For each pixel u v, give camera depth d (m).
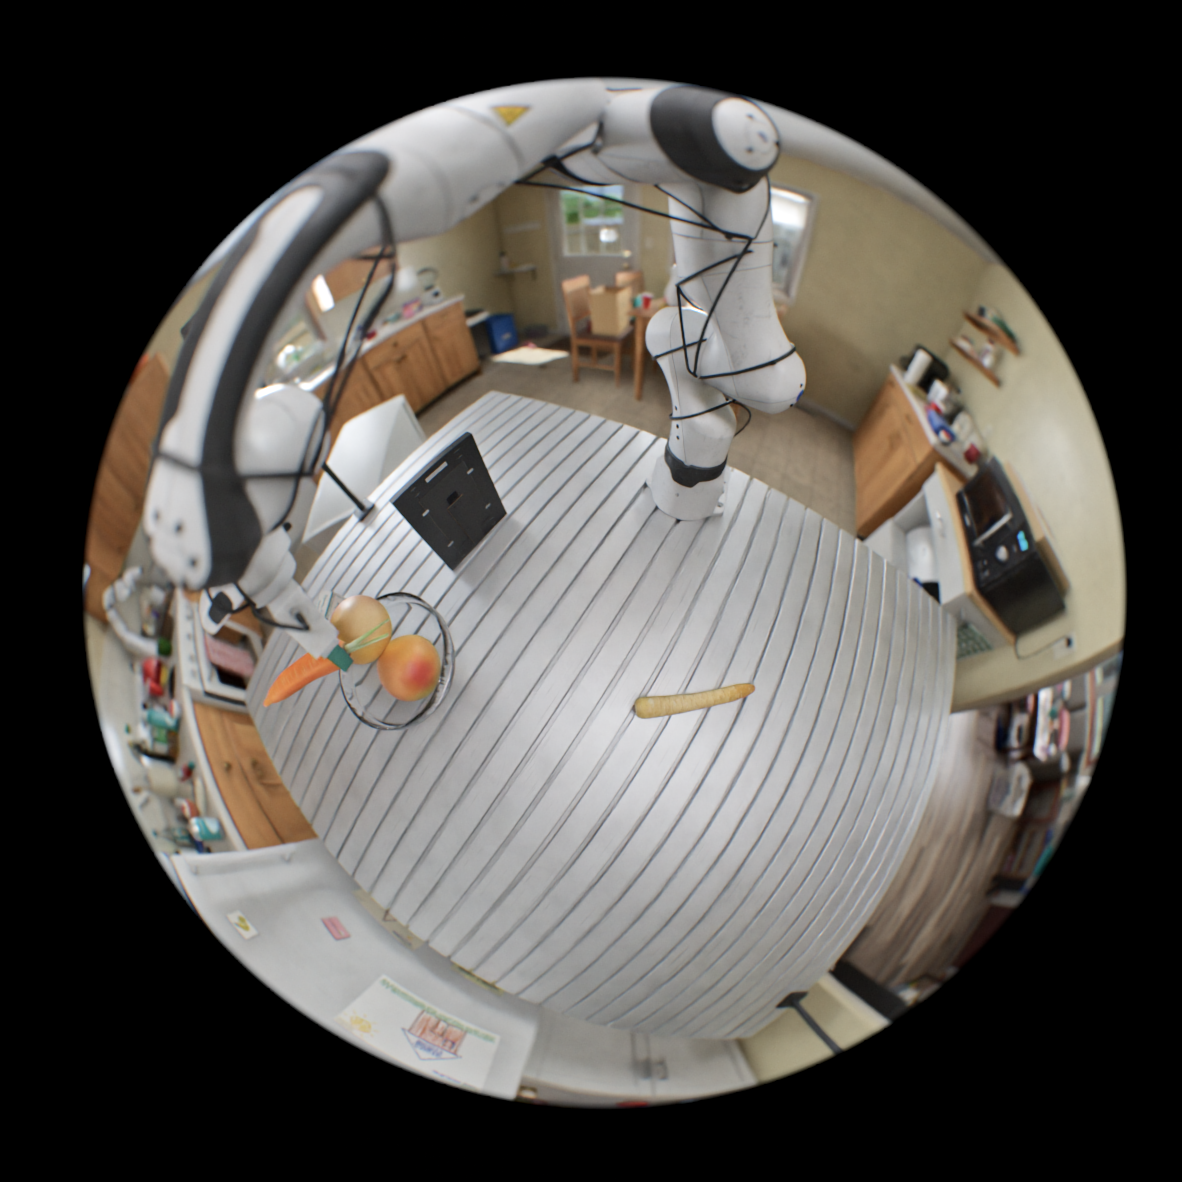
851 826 0.342
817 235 0.745
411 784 0.405
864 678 0.461
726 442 0.440
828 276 1.027
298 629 0.169
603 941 0.287
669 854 0.363
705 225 0.117
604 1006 0.200
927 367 0.848
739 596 0.539
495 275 2.061
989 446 0.596
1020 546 0.288
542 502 0.635
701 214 0.115
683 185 0.083
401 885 0.312
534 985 0.225
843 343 1.464
